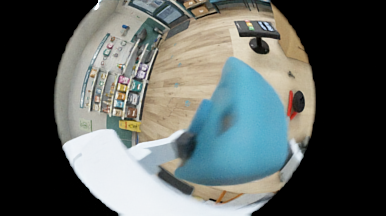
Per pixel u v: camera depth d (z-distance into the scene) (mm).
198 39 1486
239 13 895
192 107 1291
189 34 1704
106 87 1651
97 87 1426
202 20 1547
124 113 1955
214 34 1262
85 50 803
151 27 2384
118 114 1739
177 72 1646
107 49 1364
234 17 988
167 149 55
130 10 1241
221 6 1142
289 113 113
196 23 1657
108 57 1531
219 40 1181
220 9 1234
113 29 1326
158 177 1382
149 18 1890
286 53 107
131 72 2198
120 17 1279
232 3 868
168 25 2328
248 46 245
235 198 174
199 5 1274
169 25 2328
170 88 1677
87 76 1085
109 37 1327
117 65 1652
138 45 2217
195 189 898
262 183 96
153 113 1888
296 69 85
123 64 1764
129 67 2122
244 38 255
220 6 1155
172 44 2040
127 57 2006
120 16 1254
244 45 257
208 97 1162
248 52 246
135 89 2131
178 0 1085
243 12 821
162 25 2321
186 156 56
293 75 100
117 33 1506
